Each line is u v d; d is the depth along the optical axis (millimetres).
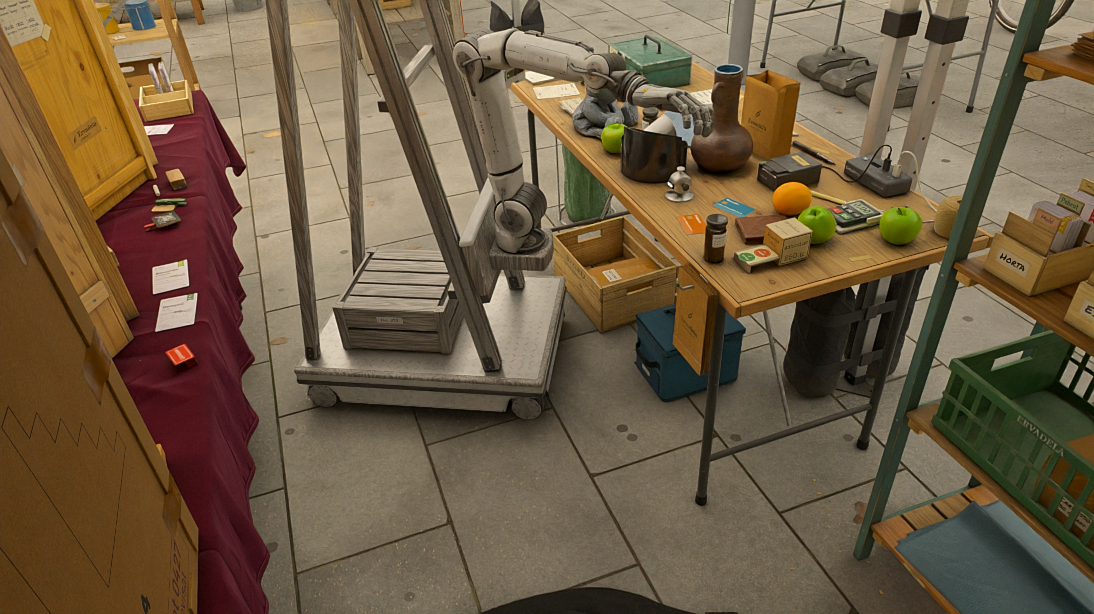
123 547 792
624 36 5274
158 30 4086
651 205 1803
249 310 2830
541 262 2081
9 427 615
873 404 2033
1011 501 1362
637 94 1551
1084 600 1560
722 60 4776
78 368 796
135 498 866
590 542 1927
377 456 2202
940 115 3924
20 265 720
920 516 1777
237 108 4513
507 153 1946
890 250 1594
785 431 1972
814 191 1796
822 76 4255
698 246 1645
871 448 2136
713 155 1864
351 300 2269
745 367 2434
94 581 700
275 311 2817
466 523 1994
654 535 1935
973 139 3679
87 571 690
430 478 2124
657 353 2255
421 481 2117
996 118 1187
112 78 1887
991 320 2566
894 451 1624
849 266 1554
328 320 2462
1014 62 1137
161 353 1436
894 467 1661
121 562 776
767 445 2162
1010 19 4858
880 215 1668
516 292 2536
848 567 1837
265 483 2142
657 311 2350
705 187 1862
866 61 4231
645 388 2378
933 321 1416
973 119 3862
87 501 730
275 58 1743
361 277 2368
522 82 2519
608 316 2577
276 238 3252
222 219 2148
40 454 657
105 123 1892
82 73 1815
